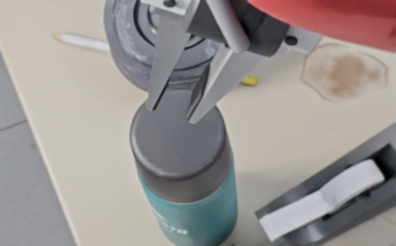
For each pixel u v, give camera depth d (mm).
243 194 918
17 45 973
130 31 917
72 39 964
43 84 960
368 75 945
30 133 1726
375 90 941
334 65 950
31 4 986
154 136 677
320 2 326
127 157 934
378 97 939
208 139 675
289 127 935
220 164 688
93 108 950
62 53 969
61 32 975
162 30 490
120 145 938
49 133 945
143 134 678
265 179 921
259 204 914
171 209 743
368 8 327
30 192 1695
